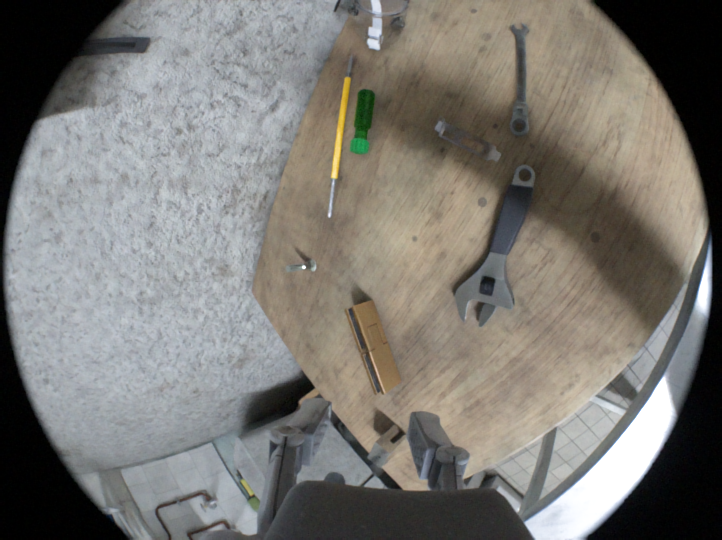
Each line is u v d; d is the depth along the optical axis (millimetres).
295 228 472
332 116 379
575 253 192
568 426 734
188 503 724
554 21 139
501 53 198
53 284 247
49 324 257
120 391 491
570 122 172
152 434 716
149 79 221
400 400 353
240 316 679
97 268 319
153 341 507
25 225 158
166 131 293
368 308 354
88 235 279
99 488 454
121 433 571
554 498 209
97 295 341
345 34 337
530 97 193
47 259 222
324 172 404
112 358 431
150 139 282
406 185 310
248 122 380
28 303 199
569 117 171
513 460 899
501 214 227
